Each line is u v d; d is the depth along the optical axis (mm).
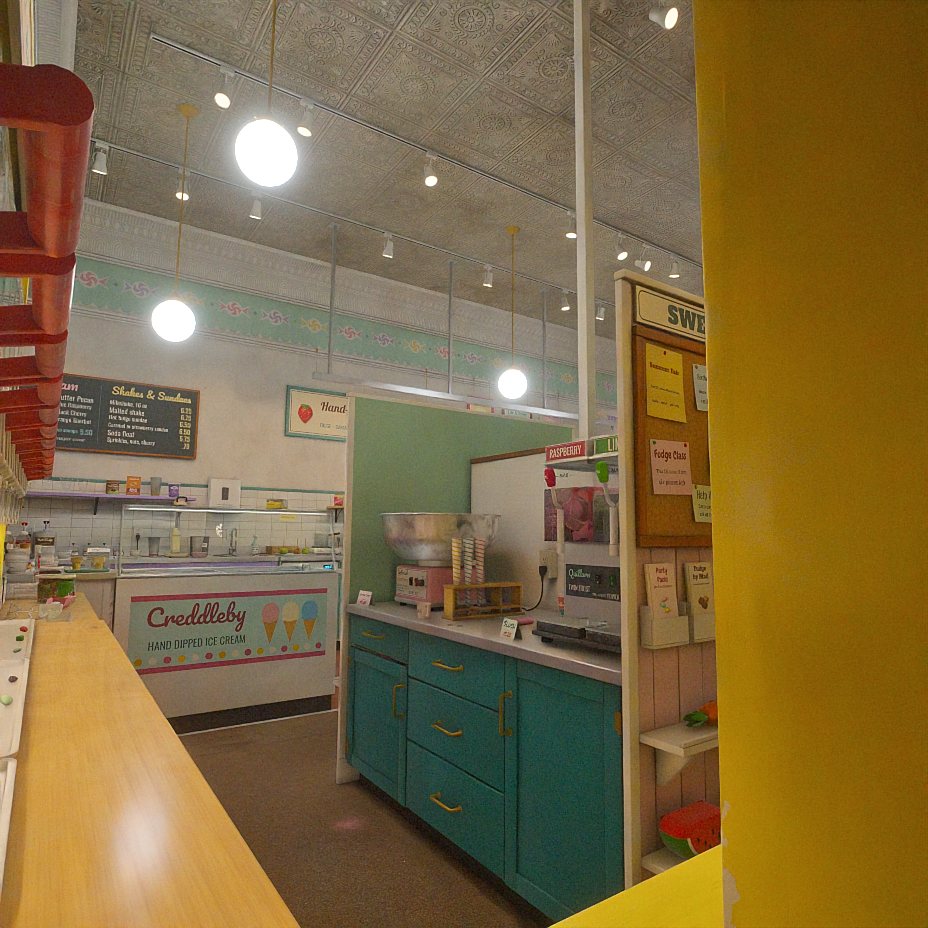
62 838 489
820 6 182
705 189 212
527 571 2825
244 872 445
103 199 5106
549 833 1660
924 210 156
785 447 183
